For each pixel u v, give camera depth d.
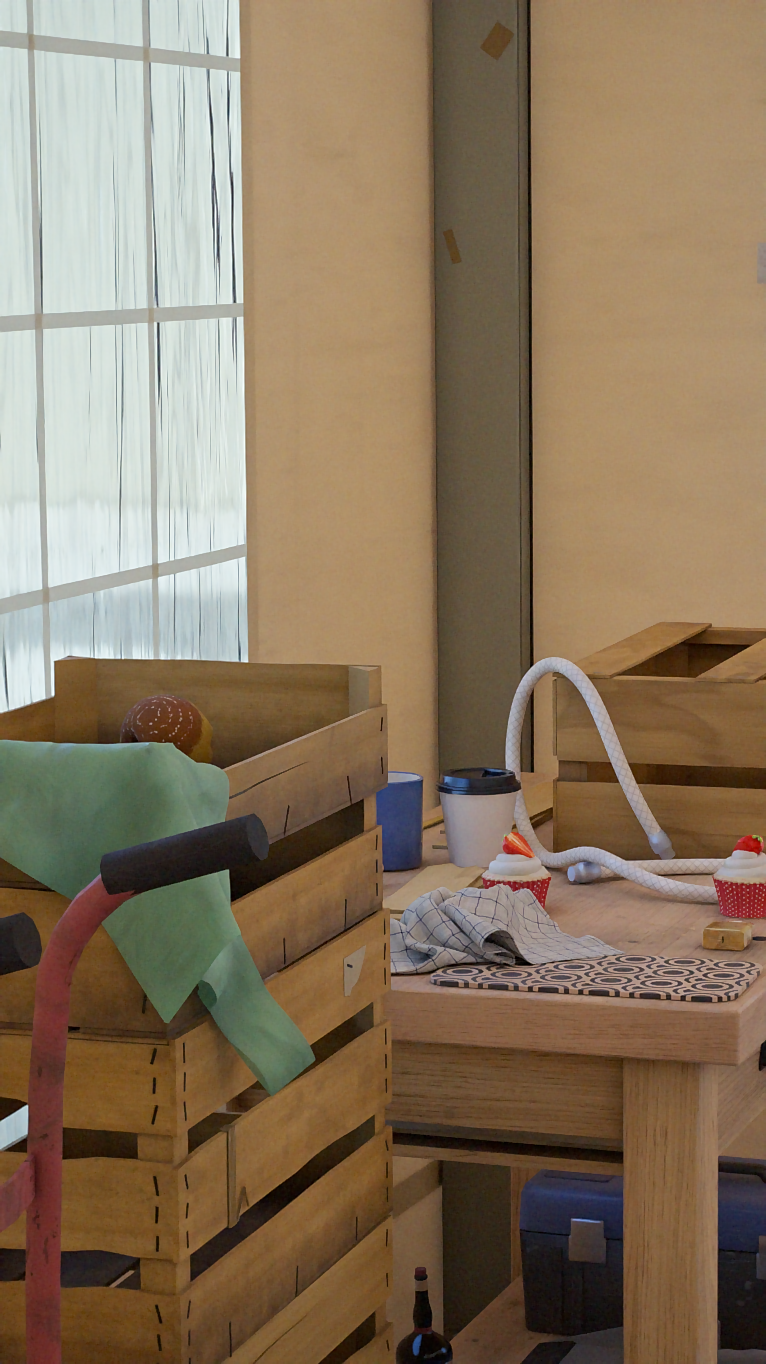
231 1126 2.539
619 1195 3.897
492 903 3.147
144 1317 2.458
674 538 4.213
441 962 3.056
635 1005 2.933
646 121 4.155
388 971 2.895
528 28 4.178
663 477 4.207
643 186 4.167
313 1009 2.710
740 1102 3.152
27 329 3.175
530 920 3.229
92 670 2.940
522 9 4.157
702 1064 2.967
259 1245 2.605
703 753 3.569
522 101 4.171
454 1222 4.368
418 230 4.182
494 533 4.229
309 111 3.837
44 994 2.245
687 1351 2.994
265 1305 2.623
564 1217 3.918
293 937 2.672
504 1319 4.005
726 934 3.145
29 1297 2.280
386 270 4.091
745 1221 3.844
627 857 3.610
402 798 3.544
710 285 4.157
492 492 4.223
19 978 2.449
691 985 2.980
